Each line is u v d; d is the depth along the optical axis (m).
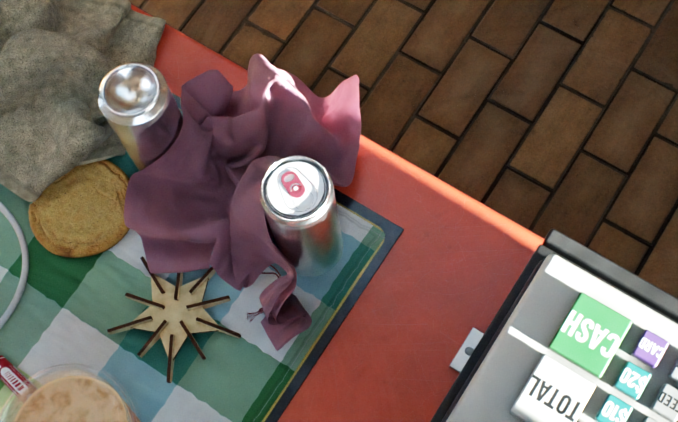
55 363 0.884
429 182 0.922
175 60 0.982
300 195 0.766
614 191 1.882
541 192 1.890
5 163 0.921
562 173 1.901
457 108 1.960
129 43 0.981
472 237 0.902
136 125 0.803
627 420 0.689
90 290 0.905
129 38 0.983
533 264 0.780
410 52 2.008
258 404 0.860
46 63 0.906
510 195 1.892
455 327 0.875
